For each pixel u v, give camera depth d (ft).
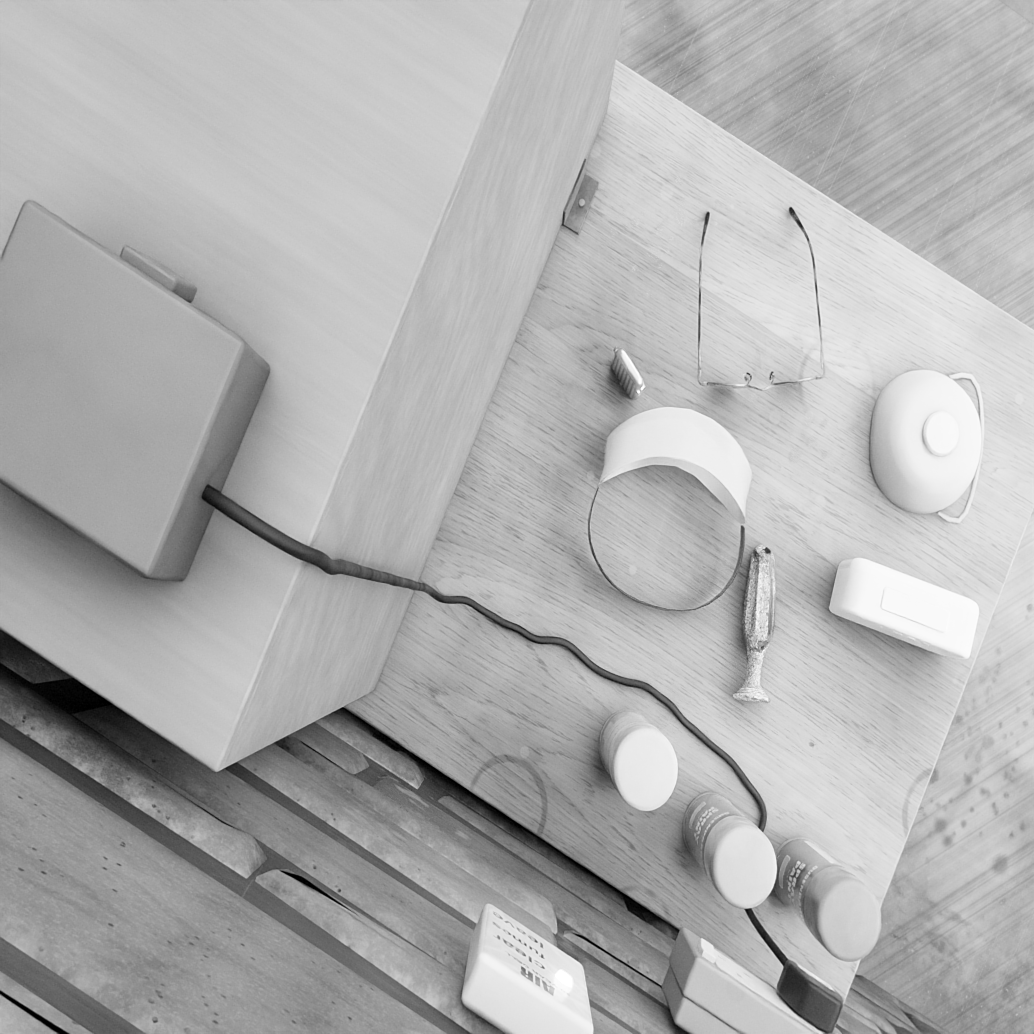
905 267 4.084
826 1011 2.880
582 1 2.581
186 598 1.970
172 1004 1.458
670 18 6.788
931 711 4.028
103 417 1.783
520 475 4.058
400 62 2.003
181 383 1.785
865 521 4.052
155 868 1.812
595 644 4.036
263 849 2.297
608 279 4.083
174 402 1.784
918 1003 6.582
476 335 3.020
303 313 1.987
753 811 4.015
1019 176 6.754
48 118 2.000
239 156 1.997
